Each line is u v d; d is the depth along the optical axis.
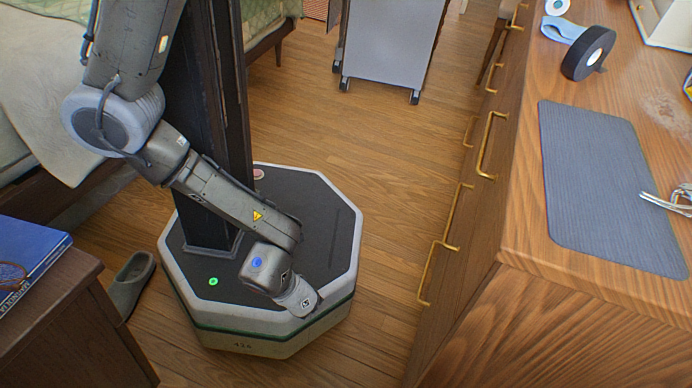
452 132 1.947
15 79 0.929
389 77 2.012
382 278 1.320
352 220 1.143
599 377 0.481
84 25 1.077
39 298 0.518
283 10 1.919
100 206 1.413
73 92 0.480
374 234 1.448
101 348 0.653
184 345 1.104
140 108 0.511
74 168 1.091
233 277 0.976
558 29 0.799
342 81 2.061
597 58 0.644
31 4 1.142
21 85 0.939
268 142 1.754
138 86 0.481
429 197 1.612
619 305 0.386
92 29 0.448
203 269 0.983
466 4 2.966
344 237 1.097
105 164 1.230
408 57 1.921
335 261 1.038
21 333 0.486
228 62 0.770
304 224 1.115
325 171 1.659
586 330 0.437
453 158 1.805
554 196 0.452
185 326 1.142
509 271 0.424
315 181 1.240
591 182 0.476
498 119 0.923
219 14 0.689
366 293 1.275
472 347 0.544
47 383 0.567
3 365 0.474
